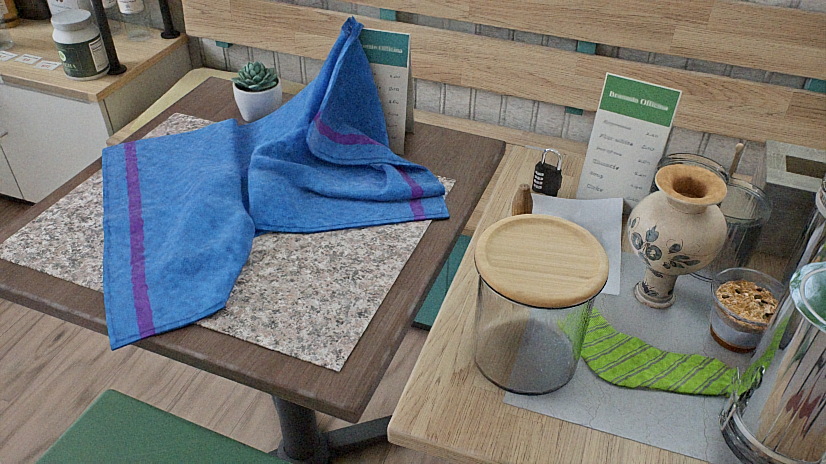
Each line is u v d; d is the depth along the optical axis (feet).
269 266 3.084
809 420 2.105
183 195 3.403
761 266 3.155
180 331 2.790
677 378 2.620
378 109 3.635
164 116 4.073
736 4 4.668
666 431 2.465
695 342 2.791
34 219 3.307
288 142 3.535
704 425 2.488
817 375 2.005
